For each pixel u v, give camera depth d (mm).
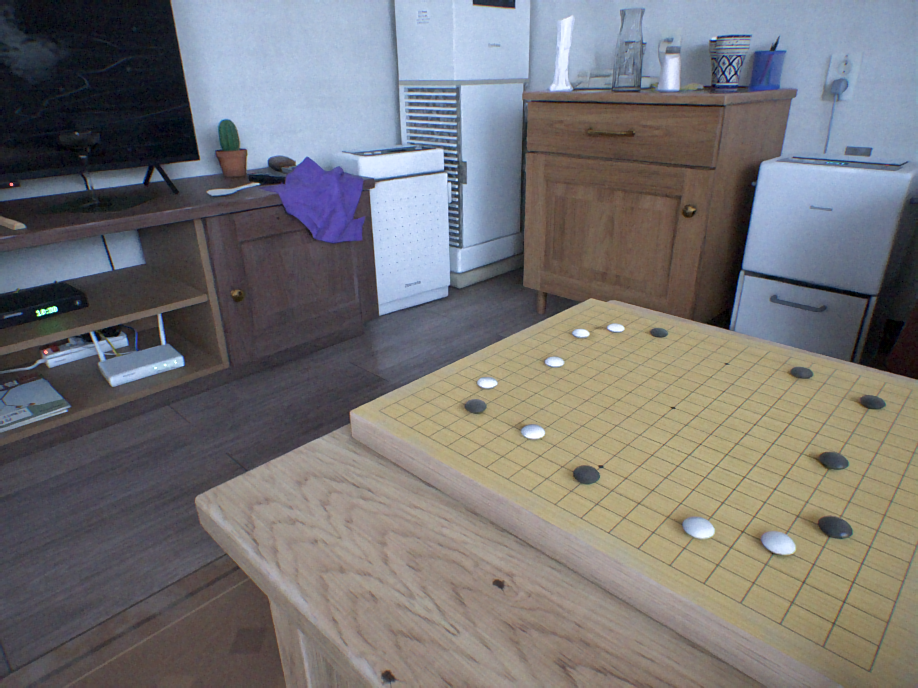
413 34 2133
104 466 1333
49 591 1010
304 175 1697
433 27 2059
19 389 1481
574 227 1859
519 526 455
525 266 2045
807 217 1508
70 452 1385
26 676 861
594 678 353
